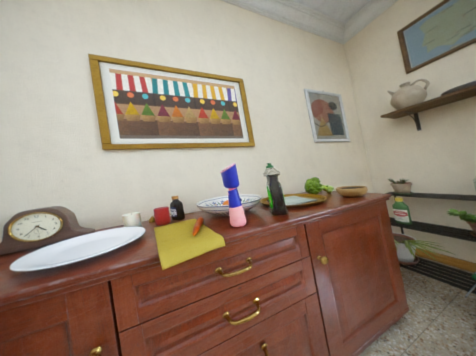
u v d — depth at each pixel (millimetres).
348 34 1501
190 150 893
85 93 734
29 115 655
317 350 547
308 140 1257
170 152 851
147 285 384
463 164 1039
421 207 1248
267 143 1102
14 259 441
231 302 458
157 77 853
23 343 299
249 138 1024
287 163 1152
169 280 401
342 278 629
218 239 430
